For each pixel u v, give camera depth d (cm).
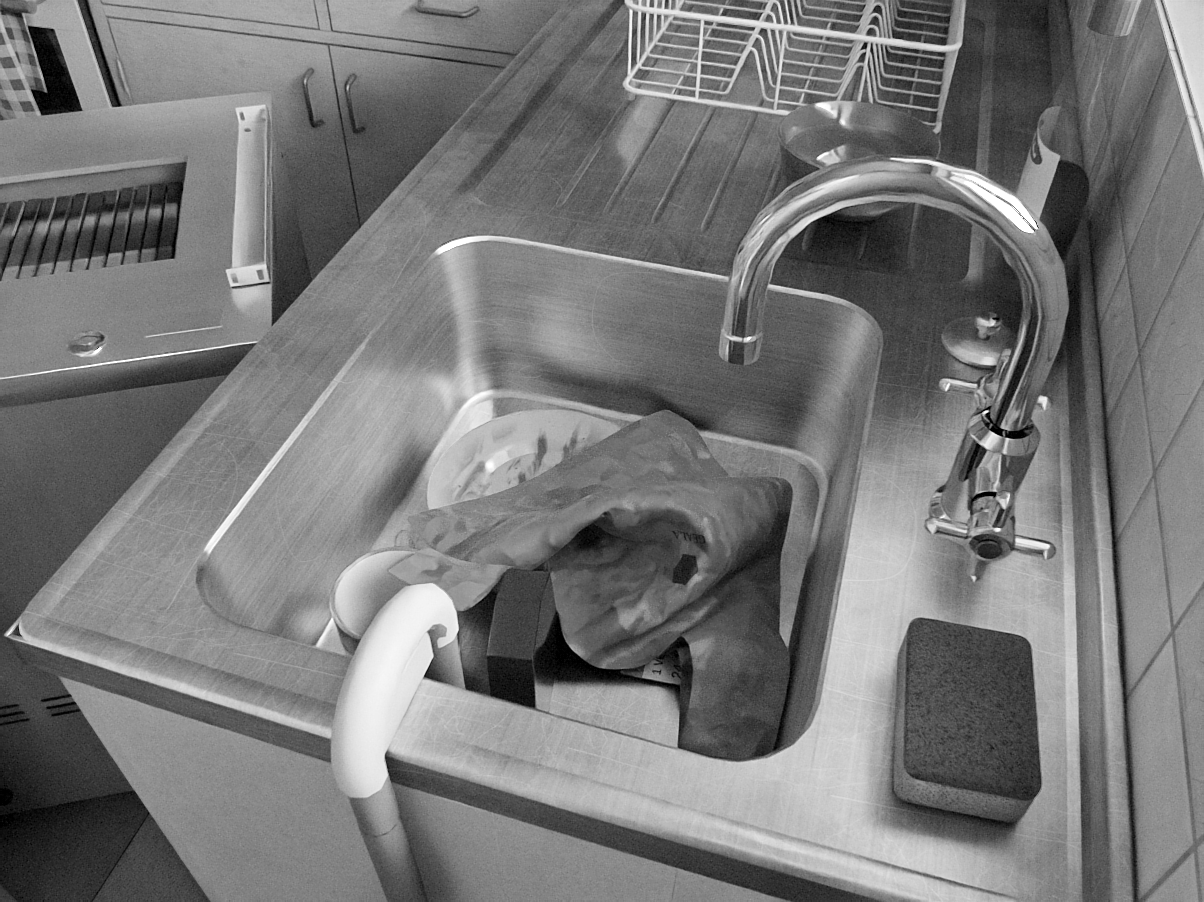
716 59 115.1
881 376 73.7
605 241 86.1
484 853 56.8
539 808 50.6
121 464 95.7
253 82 178.3
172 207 111.2
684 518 73.5
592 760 51.5
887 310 79.5
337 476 75.0
